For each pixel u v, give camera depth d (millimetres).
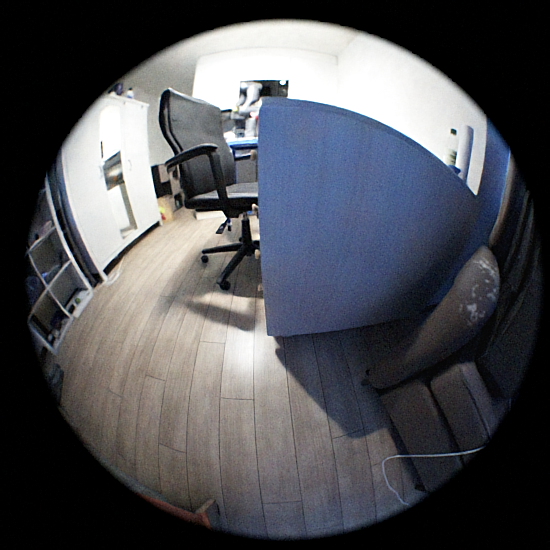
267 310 427
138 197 1098
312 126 152
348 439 298
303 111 134
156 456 151
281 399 428
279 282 360
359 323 545
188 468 165
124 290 735
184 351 523
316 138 166
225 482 159
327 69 575
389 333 627
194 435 277
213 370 485
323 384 470
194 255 1081
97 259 666
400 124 436
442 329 155
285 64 544
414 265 364
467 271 122
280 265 327
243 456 254
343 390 447
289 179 212
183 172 456
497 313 96
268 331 508
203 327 627
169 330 585
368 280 385
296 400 426
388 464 176
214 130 574
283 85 800
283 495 140
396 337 606
